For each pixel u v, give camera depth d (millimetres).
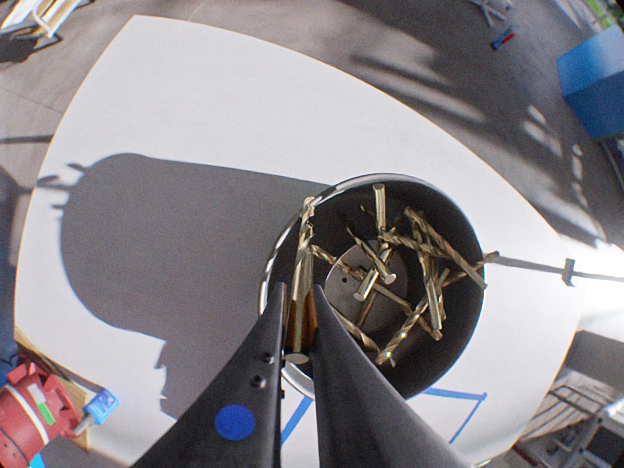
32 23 533
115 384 261
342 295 297
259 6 988
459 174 319
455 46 1124
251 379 55
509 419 348
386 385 59
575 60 1037
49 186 248
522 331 341
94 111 258
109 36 881
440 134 316
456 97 1110
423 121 313
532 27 1291
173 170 276
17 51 717
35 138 829
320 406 61
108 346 262
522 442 1265
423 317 251
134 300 269
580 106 1187
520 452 605
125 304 267
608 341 958
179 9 935
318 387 68
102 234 263
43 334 242
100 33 869
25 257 239
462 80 1120
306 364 268
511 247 333
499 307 330
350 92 301
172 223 276
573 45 1468
